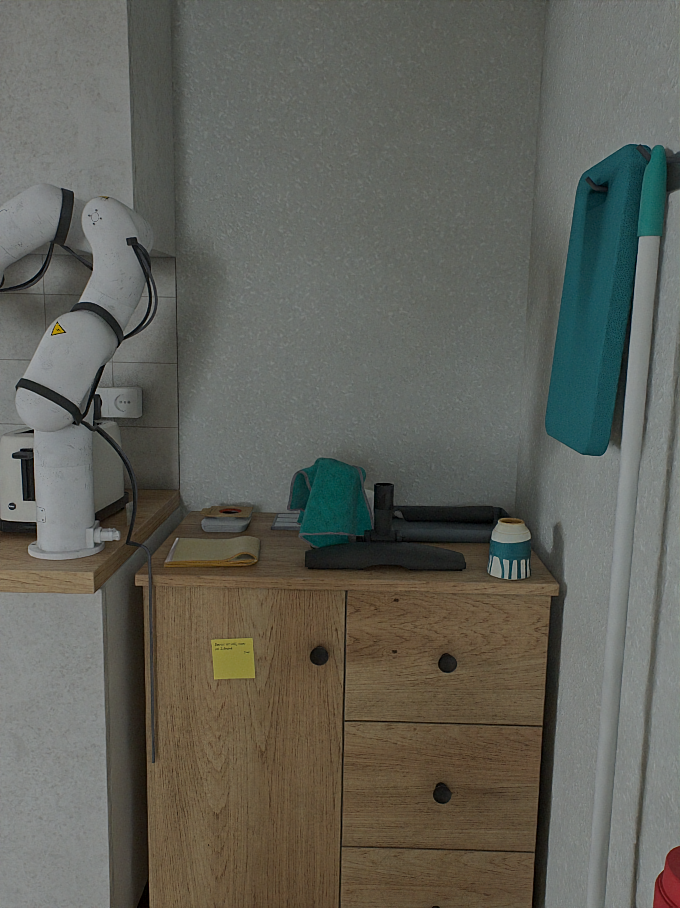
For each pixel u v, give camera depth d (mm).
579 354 1104
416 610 1419
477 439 1839
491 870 1504
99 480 1527
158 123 1605
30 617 1314
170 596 1422
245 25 1696
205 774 1480
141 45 1473
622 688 1112
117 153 1426
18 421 1840
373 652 1434
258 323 1802
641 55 1098
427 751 1465
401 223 1760
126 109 1414
